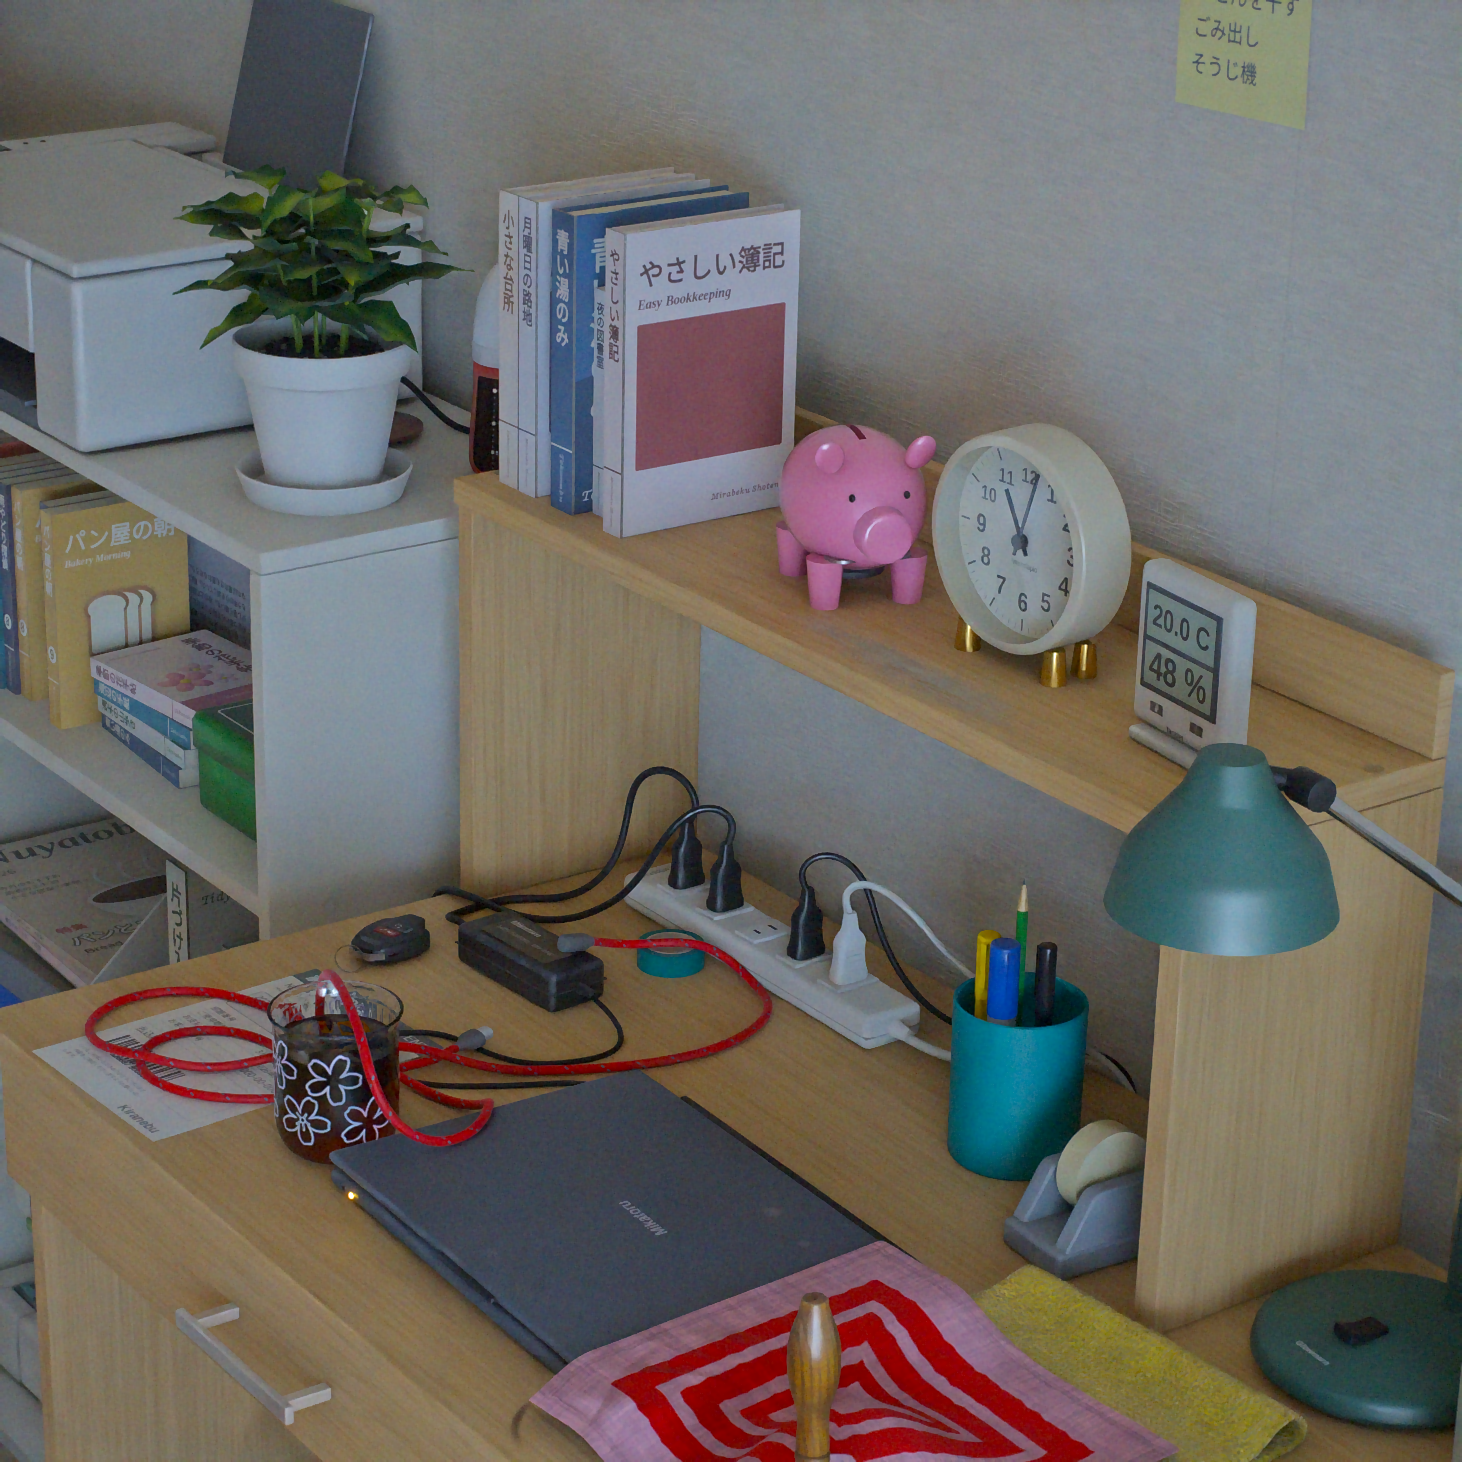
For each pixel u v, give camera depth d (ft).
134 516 9.308
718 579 7.351
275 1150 7.139
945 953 7.596
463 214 9.099
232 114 9.672
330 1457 6.774
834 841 8.320
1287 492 6.884
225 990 7.755
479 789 8.178
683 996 7.831
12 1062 7.568
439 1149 6.998
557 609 8.151
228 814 8.796
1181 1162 6.447
